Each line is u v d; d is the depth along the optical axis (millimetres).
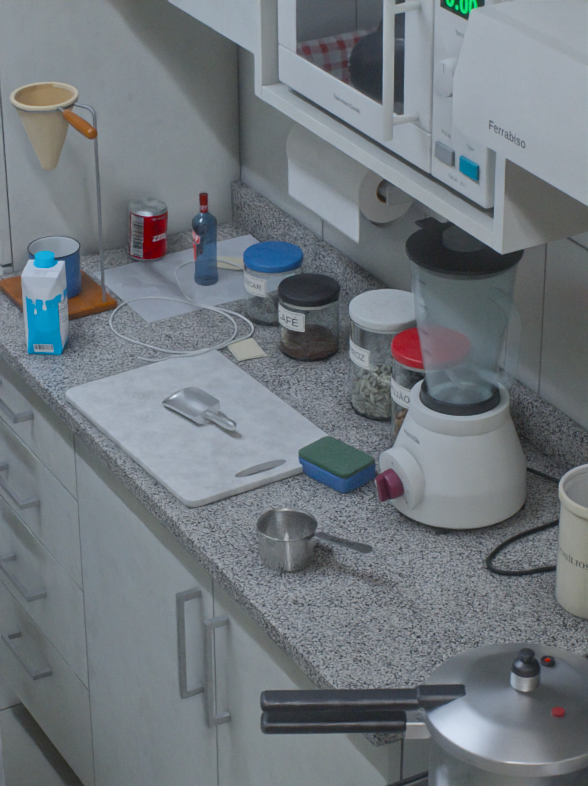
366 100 2551
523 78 2103
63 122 3418
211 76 3703
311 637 2723
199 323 3489
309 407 3236
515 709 2325
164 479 3049
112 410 3229
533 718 2311
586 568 2694
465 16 2315
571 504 2671
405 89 2465
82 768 3663
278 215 3673
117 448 3153
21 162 3609
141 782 3410
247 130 3748
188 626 3074
